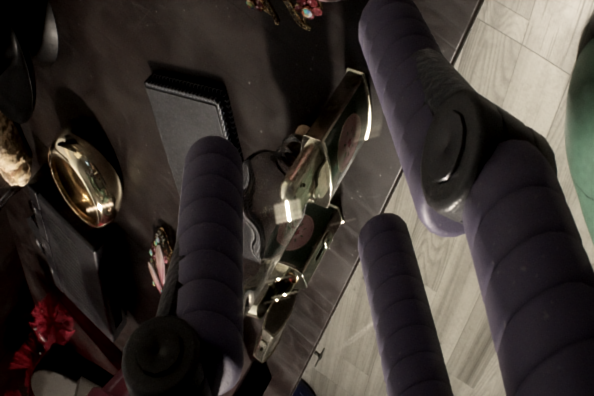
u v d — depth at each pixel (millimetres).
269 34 303
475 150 71
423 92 91
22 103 441
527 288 59
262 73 321
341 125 269
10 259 915
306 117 322
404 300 129
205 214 112
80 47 411
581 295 56
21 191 666
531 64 933
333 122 264
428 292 1400
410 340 122
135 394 86
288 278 330
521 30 910
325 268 389
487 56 974
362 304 1577
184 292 100
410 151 87
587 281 58
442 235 87
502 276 62
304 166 251
